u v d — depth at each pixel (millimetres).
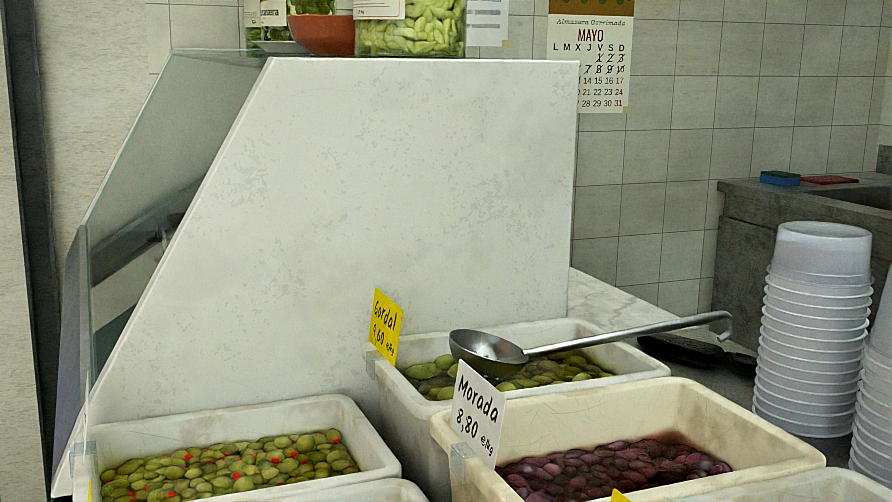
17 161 1815
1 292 1911
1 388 1954
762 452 790
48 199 1853
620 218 2476
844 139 2727
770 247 2391
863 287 840
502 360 988
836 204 2186
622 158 2435
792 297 851
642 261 2538
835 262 829
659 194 2509
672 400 899
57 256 1938
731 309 2556
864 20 2653
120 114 1923
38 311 1937
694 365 1055
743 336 2517
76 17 1849
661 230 2539
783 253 861
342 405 978
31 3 1762
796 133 2649
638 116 2425
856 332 849
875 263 2073
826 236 891
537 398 846
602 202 2442
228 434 951
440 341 1027
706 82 2486
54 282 1894
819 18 2587
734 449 824
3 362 1944
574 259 2448
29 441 2002
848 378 858
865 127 2749
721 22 2461
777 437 775
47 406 1989
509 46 2229
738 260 2514
